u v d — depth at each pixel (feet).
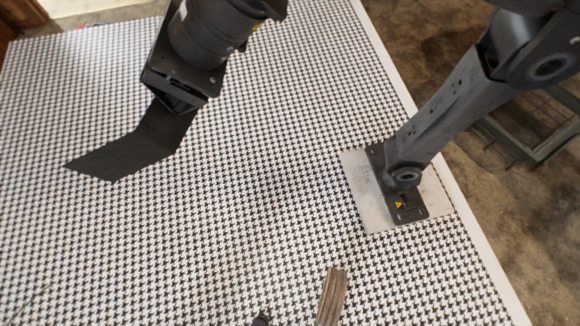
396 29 6.402
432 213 1.928
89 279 1.823
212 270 1.833
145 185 2.100
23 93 2.503
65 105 2.437
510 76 0.906
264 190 2.066
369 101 2.396
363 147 2.205
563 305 3.958
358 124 2.298
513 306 1.721
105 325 1.708
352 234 1.917
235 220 1.973
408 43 6.207
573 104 4.726
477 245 1.880
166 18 0.932
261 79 2.523
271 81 2.511
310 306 1.733
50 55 2.700
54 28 6.626
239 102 2.417
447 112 1.210
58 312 1.744
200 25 0.815
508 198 4.643
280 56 2.640
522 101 5.477
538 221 4.471
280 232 1.931
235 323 1.700
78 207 2.035
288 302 1.744
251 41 2.732
